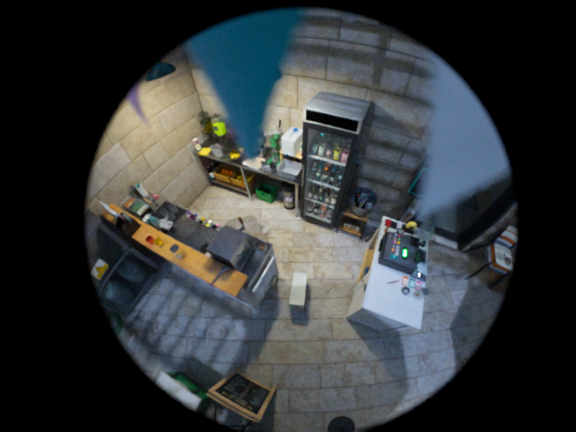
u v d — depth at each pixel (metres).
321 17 1.436
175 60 2.094
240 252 1.679
